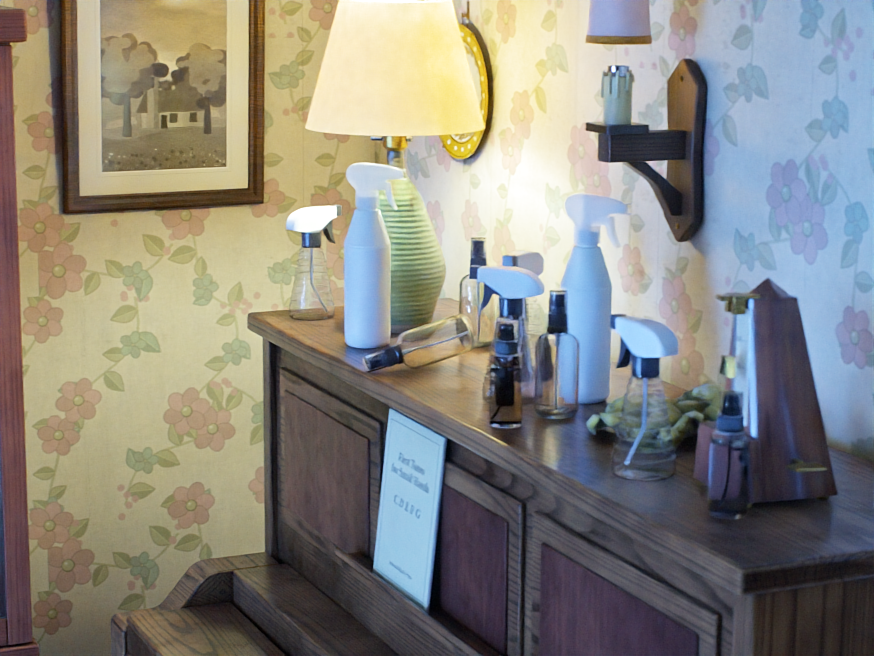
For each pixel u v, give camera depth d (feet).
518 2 10.135
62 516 11.621
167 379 11.737
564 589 7.503
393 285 9.806
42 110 11.158
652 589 6.919
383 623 9.313
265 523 10.654
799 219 8.009
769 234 8.213
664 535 6.646
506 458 7.713
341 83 9.590
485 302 8.407
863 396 7.703
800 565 6.318
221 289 11.775
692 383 8.856
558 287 9.963
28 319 11.334
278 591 10.044
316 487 9.891
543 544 7.642
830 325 7.868
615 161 8.513
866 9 7.506
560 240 9.907
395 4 9.523
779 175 8.115
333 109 9.604
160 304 11.638
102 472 11.674
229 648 9.705
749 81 8.265
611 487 7.144
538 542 7.705
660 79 8.916
